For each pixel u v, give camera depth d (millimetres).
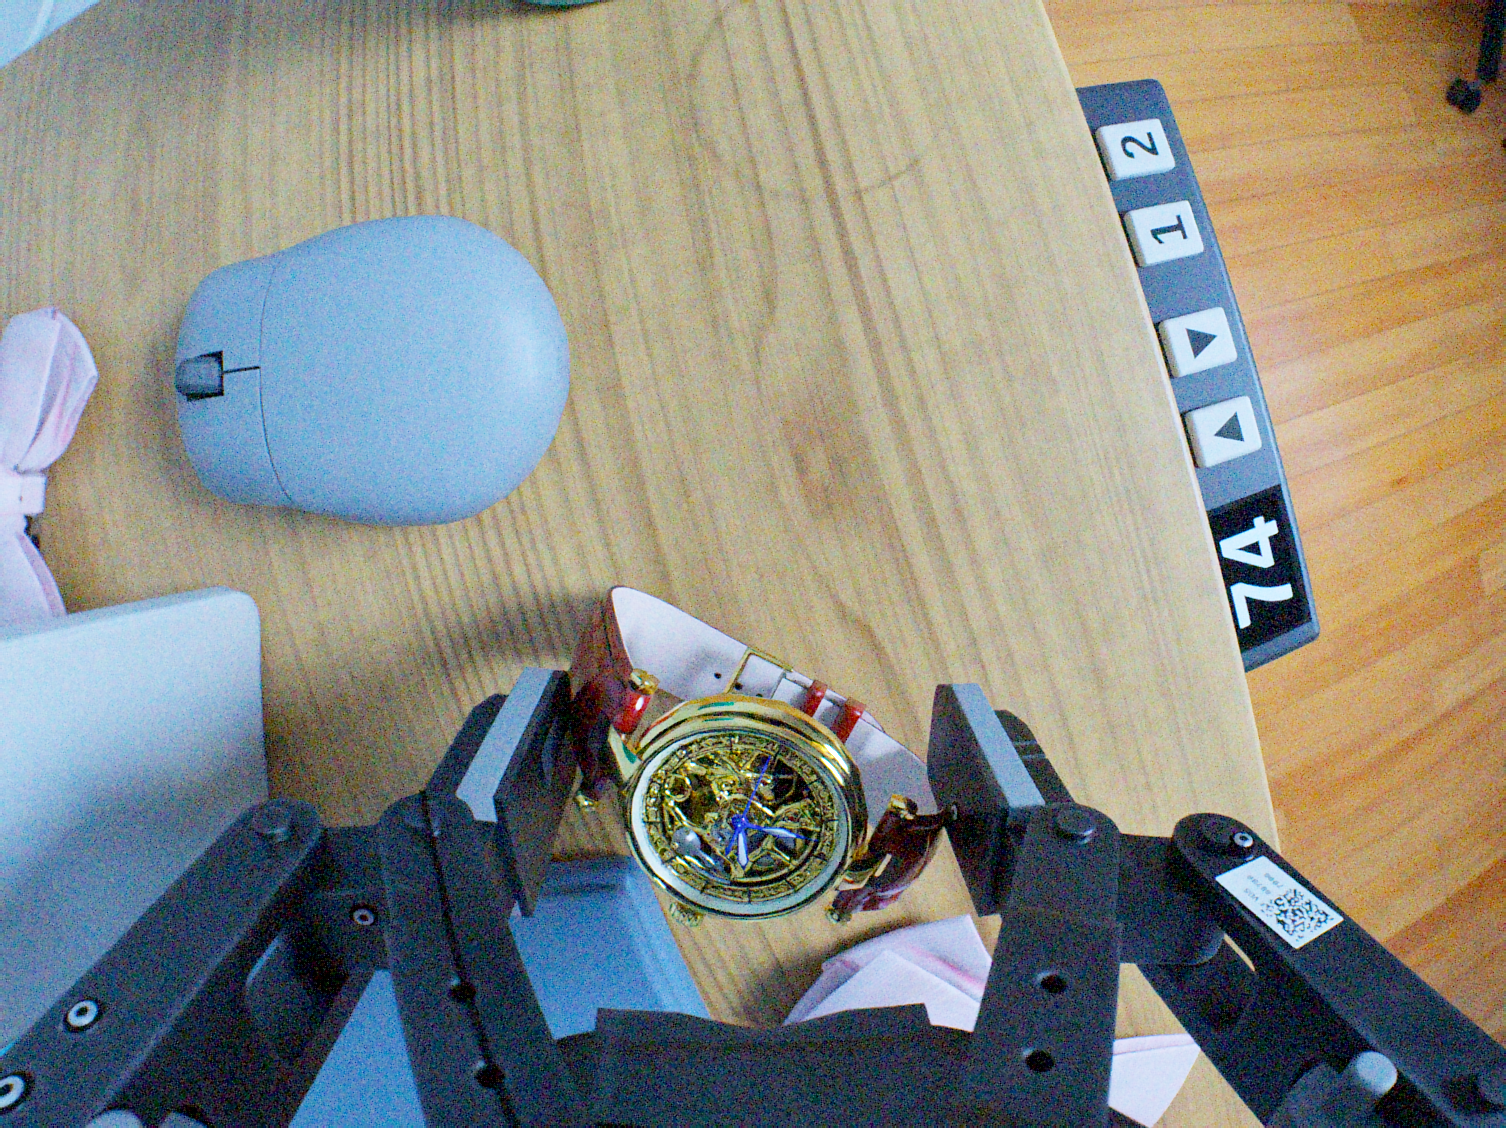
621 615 135
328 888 50
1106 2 981
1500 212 1110
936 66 162
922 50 161
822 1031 52
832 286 155
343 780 125
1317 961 61
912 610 154
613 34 148
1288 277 1008
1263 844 82
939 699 122
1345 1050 52
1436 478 1044
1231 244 993
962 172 161
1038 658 159
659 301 148
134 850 71
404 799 63
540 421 123
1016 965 56
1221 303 201
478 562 137
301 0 130
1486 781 1048
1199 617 166
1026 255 163
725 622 147
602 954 116
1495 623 1060
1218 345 196
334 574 129
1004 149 164
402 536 133
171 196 120
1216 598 167
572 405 143
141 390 117
